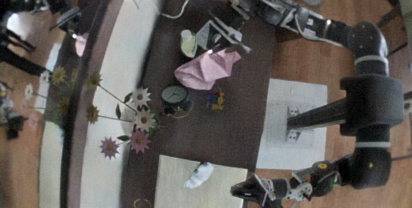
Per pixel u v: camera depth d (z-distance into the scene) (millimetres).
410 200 1507
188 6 883
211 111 821
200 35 862
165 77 839
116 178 758
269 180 583
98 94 566
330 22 581
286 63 1709
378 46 443
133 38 725
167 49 855
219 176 785
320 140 1156
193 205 769
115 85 663
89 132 542
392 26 1783
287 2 582
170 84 795
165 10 881
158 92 831
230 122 815
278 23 657
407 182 1542
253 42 859
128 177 785
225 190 777
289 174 1587
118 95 697
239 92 830
